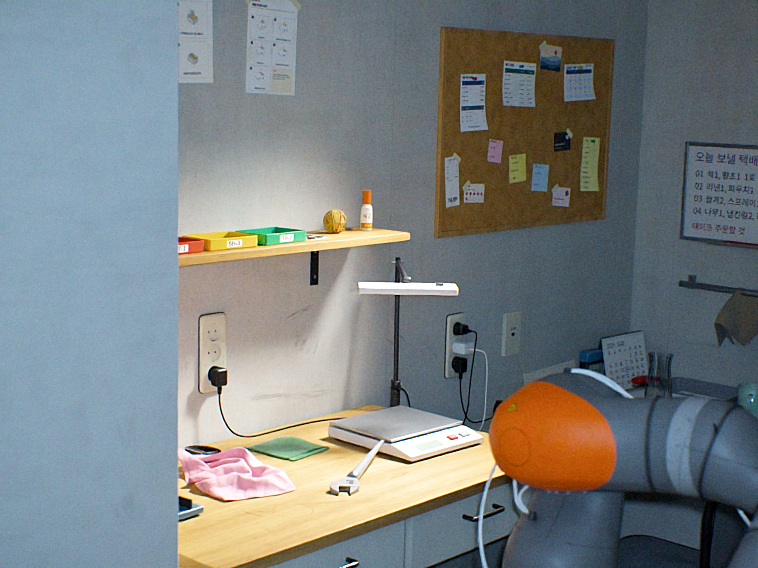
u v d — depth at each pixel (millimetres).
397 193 3229
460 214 3408
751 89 3781
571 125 3737
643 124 4035
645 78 4014
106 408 1966
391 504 2467
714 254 3915
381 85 3135
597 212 3897
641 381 3850
